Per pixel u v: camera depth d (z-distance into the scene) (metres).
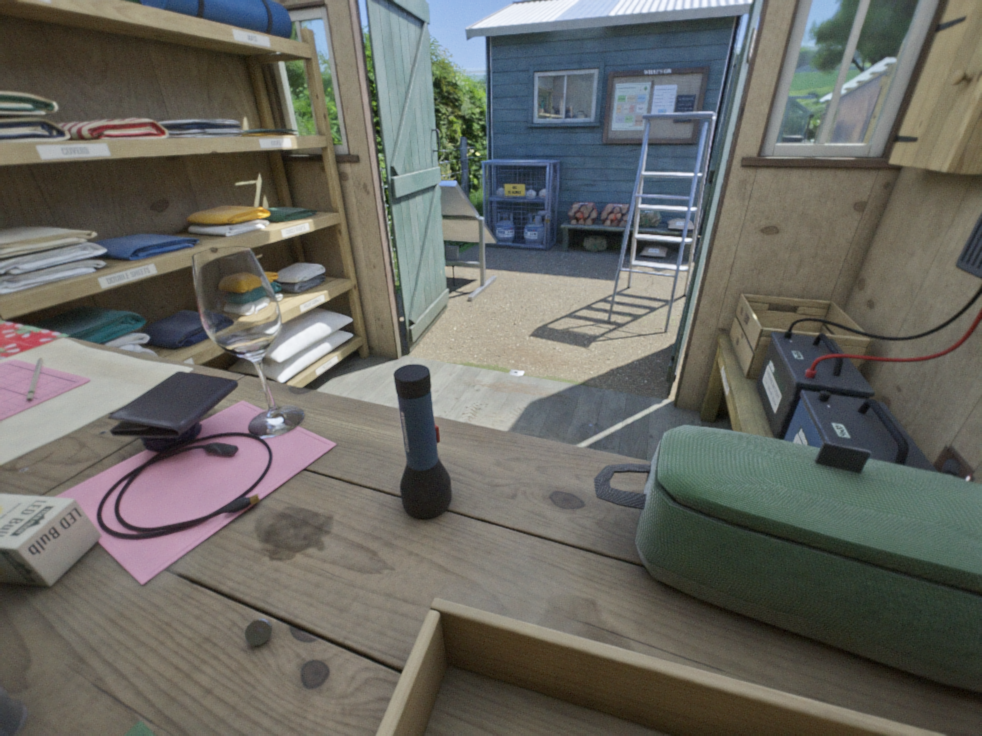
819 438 0.949
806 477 0.313
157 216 1.750
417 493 0.408
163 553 0.388
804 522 0.281
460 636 0.274
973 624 0.253
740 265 1.743
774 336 1.365
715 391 1.936
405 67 2.255
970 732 0.266
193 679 0.299
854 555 0.272
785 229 1.633
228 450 0.498
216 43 1.723
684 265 4.372
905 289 1.312
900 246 1.373
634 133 4.489
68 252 1.246
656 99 4.288
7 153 1.049
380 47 1.983
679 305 3.378
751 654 0.309
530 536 0.403
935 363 1.130
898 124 1.391
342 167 2.155
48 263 1.200
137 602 0.350
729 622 0.330
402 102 2.259
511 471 0.481
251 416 0.577
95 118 1.508
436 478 0.412
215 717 0.279
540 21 4.209
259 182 2.177
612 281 3.935
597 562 0.378
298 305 2.039
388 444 0.525
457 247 3.693
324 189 2.250
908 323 1.271
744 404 1.390
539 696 0.281
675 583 0.345
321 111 1.991
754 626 0.327
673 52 4.091
